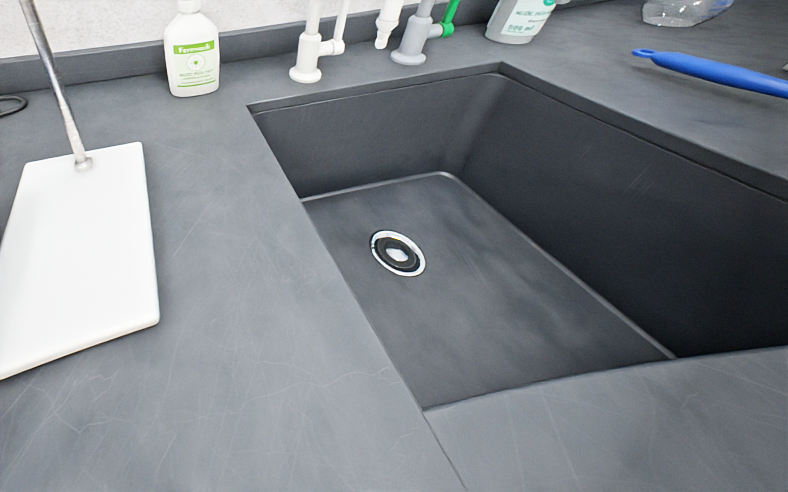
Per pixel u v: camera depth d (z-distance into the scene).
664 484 0.254
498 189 0.695
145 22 0.617
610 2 0.823
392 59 0.667
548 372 0.517
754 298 0.474
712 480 0.257
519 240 0.662
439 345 0.532
